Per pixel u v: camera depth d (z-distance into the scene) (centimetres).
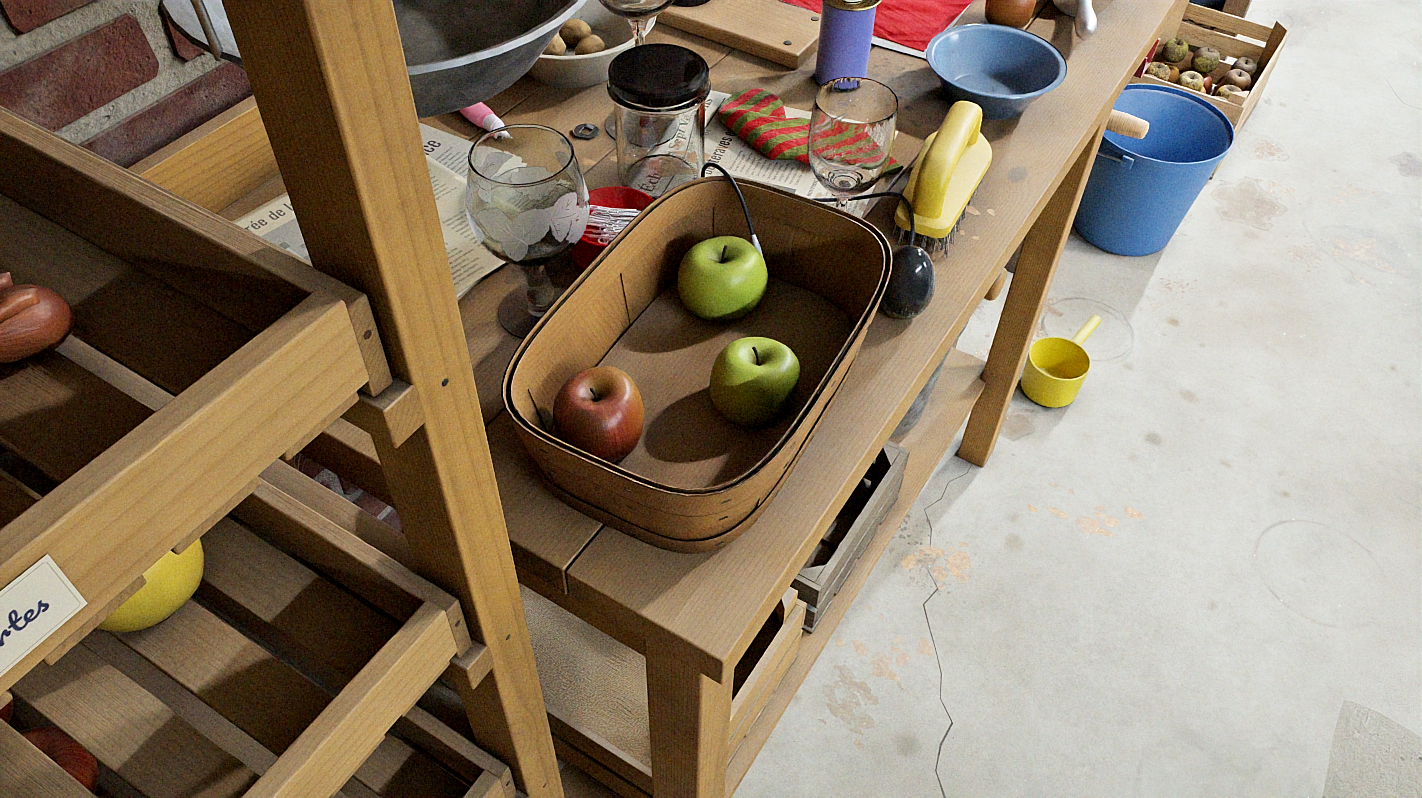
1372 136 256.4
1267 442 190.4
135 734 57.3
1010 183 97.2
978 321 209.7
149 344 44.9
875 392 79.4
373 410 45.1
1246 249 226.6
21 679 59.2
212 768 56.1
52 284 47.3
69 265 48.1
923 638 162.3
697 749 82.8
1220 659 161.1
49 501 33.9
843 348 70.6
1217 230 230.7
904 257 80.5
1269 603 167.9
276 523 64.5
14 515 38.9
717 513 64.6
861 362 81.5
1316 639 163.8
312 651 60.8
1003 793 146.5
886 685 157.0
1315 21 293.5
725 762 93.6
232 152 90.3
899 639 162.1
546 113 103.0
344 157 37.0
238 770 56.1
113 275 47.8
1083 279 218.9
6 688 34.3
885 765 148.8
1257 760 150.6
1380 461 188.0
